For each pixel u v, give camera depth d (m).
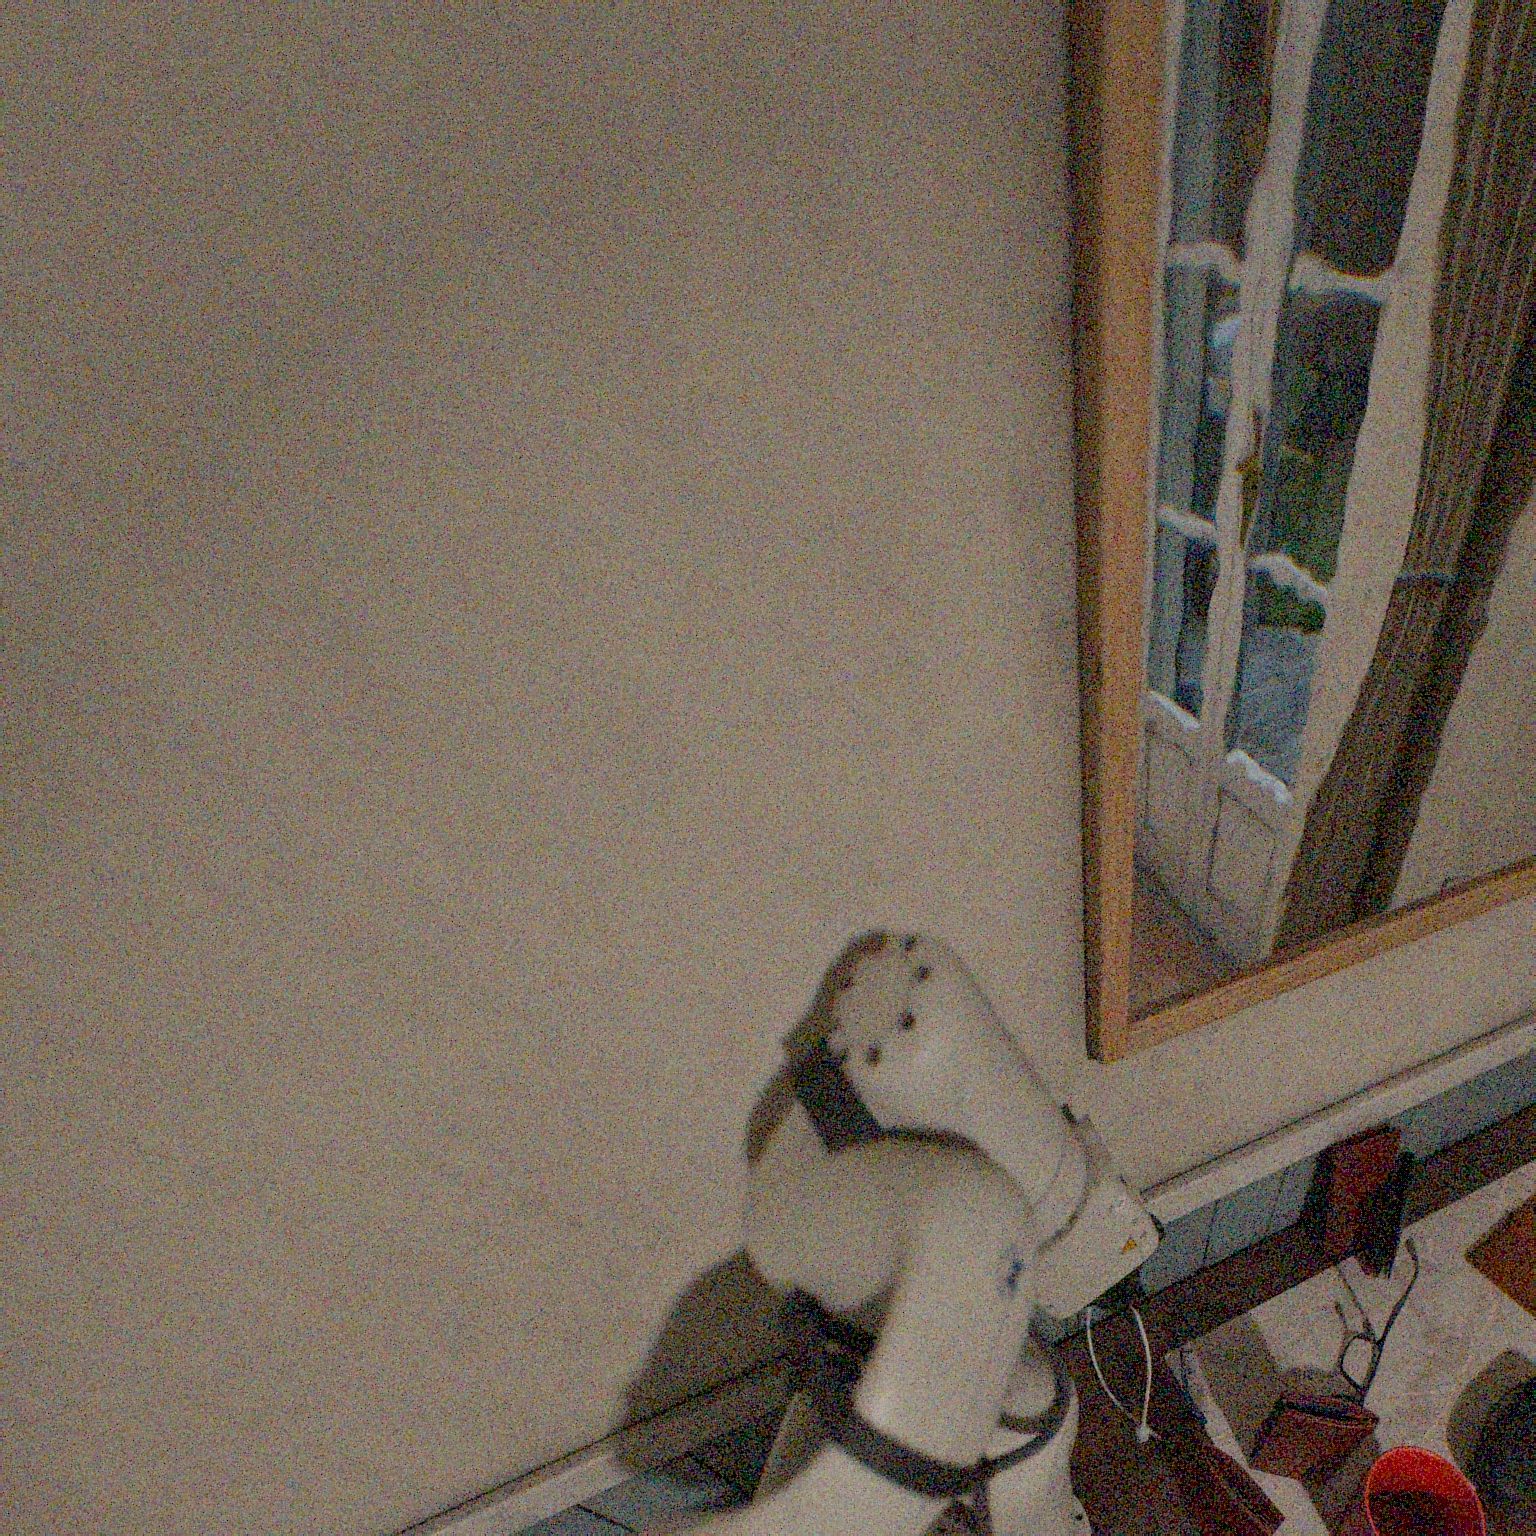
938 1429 0.214
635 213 0.171
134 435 0.162
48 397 0.154
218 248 0.151
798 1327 0.230
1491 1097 0.800
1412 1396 0.667
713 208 0.176
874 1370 0.196
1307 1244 0.764
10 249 0.142
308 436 0.172
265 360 0.163
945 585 0.250
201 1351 0.318
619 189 0.168
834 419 0.210
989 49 0.178
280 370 0.164
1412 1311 0.715
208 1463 0.361
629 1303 0.418
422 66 0.148
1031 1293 0.245
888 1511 0.214
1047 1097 0.304
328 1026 0.256
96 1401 0.312
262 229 0.152
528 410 0.184
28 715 0.181
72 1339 0.290
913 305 0.202
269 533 0.179
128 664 0.183
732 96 0.167
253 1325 0.321
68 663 0.179
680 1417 0.501
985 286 0.205
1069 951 0.387
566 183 0.165
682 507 0.208
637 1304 0.422
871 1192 0.215
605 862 0.260
